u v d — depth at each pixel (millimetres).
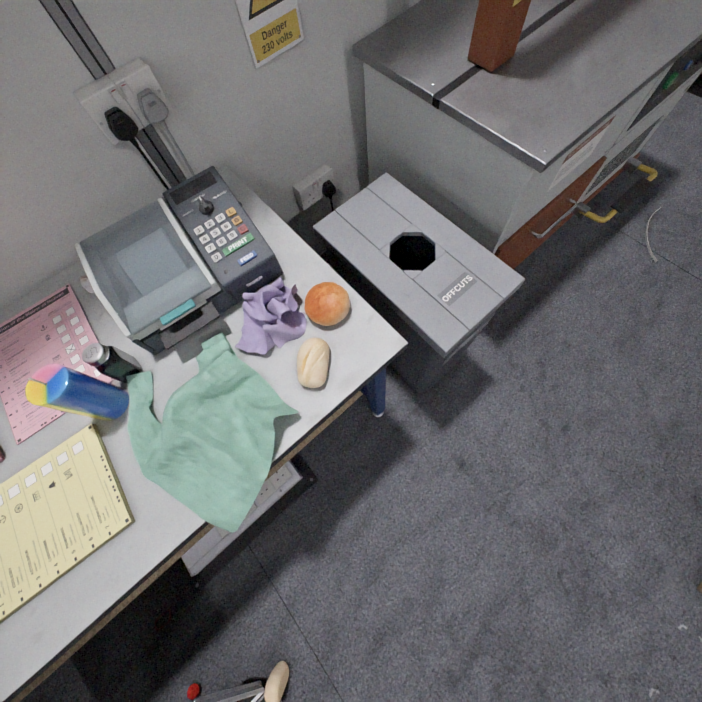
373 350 706
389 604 1119
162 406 698
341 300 698
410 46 912
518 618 1080
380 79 962
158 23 682
